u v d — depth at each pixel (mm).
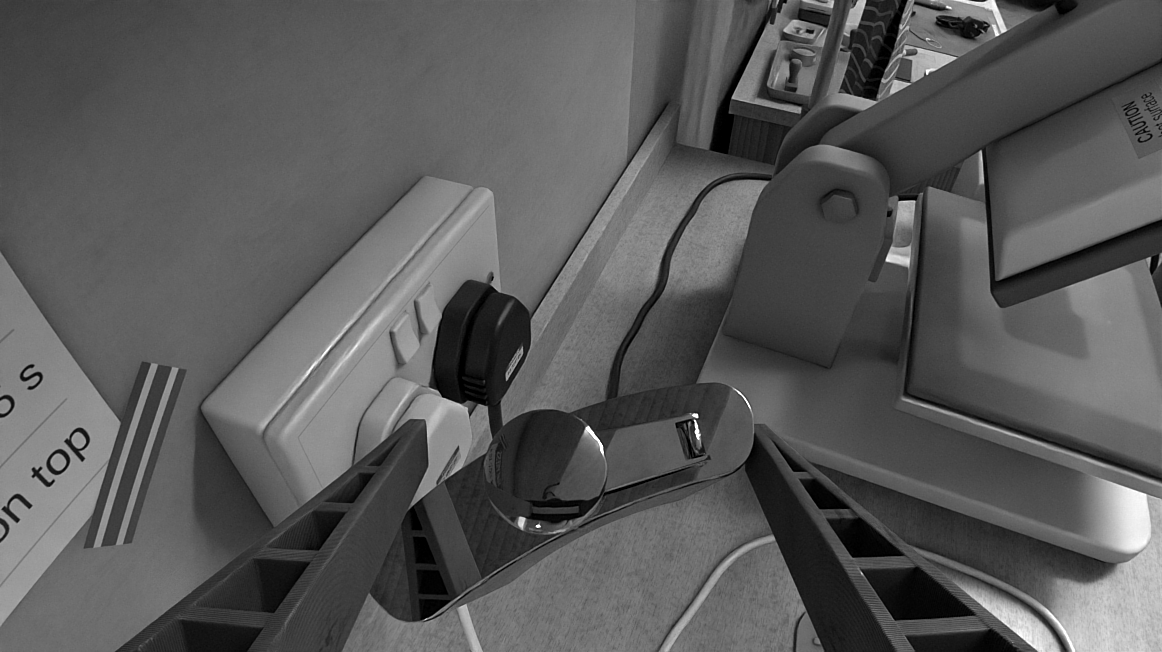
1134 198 264
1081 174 290
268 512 243
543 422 133
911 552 98
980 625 80
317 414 206
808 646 374
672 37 685
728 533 428
